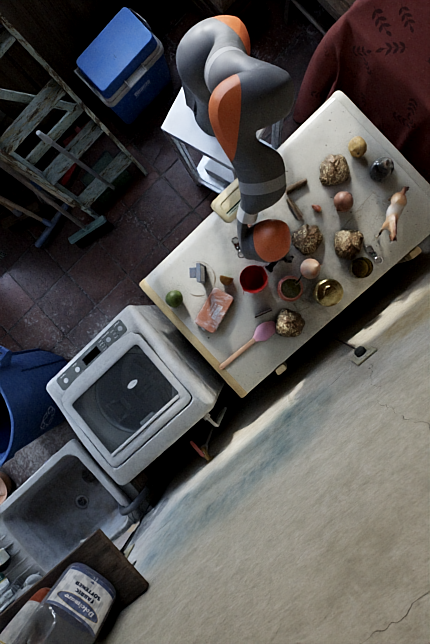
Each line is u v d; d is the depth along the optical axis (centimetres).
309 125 153.8
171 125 167.3
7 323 272.5
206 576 85.0
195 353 197.9
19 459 279.7
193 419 161.1
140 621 91.2
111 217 257.7
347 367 133.7
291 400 153.4
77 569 102.2
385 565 50.3
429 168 173.9
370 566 52.1
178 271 164.3
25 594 108.2
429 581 43.7
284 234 119.0
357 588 50.7
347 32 149.6
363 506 63.8
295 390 161.8
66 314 266.8
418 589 43.9
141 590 103.9
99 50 208.4
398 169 150.8
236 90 95.4
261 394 210.8
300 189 155.8
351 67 165.4
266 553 74.3
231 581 75.5
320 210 153.4
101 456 166.8
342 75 170.8
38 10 198.0
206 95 137.4
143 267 257.9
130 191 254.9
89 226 247.1
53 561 191.9
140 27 205.0
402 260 162.5
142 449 163.8
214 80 109.6
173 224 253.3
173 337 186.5
